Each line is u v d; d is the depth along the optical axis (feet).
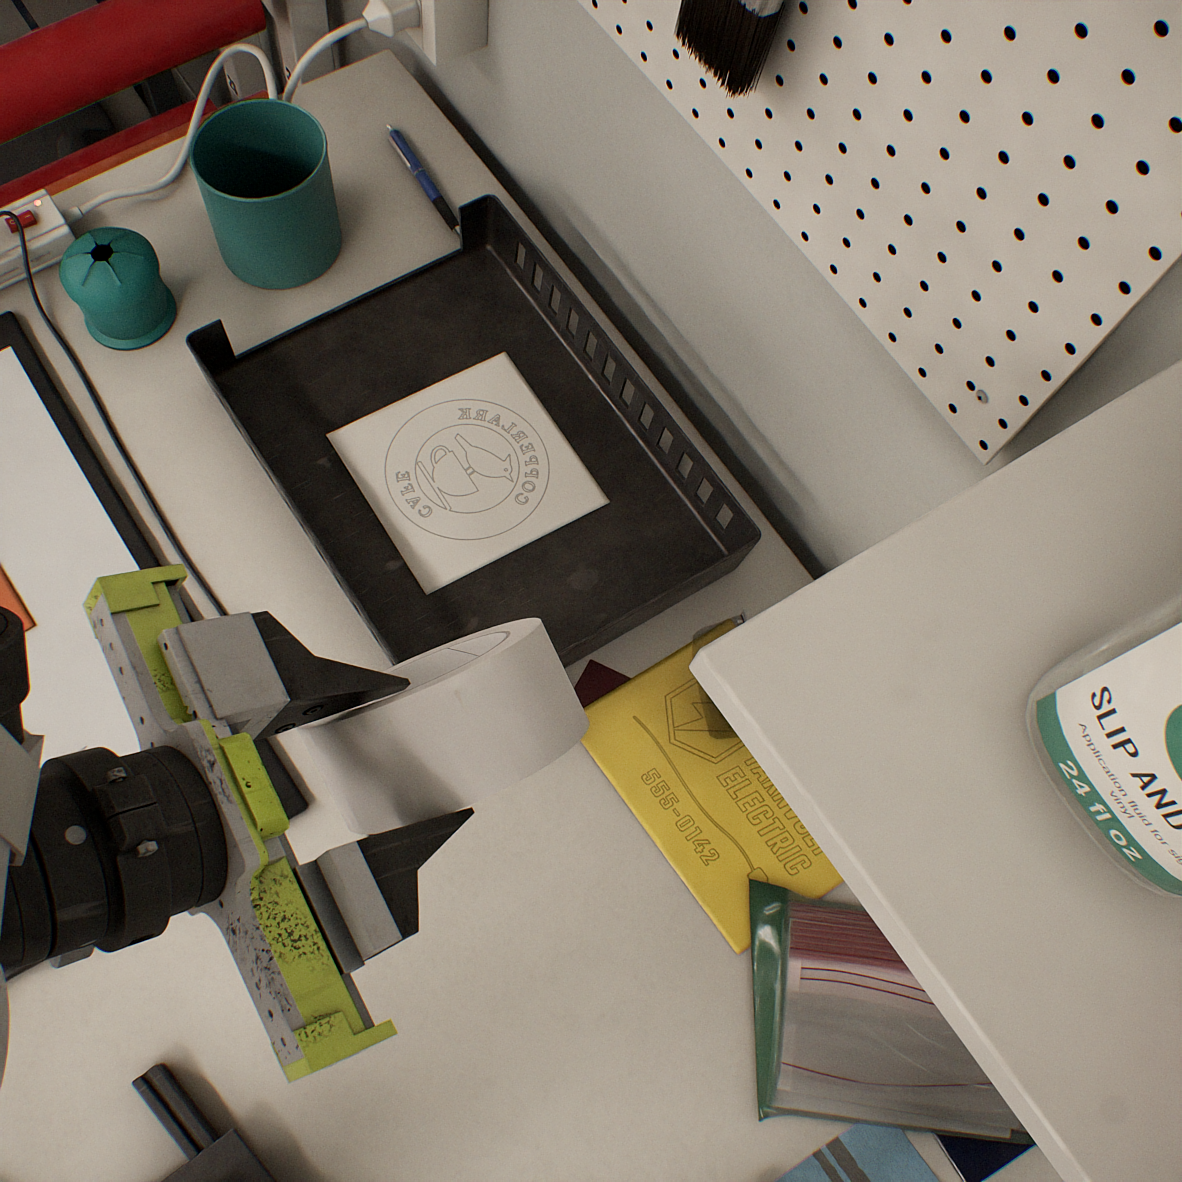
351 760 1.487
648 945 2.607
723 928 2.627
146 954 2.515
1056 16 1.386
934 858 1.265
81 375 2.933
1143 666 1.060
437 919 2.591
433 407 2.971
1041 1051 1.206
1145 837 1.172
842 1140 2.499
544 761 1.506
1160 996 1.233
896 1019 2.540
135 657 1.329
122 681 1.347
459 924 2.591
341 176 3.198
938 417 2.221
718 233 2.535
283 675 1.389
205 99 3.244
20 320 2.984
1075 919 1.254
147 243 2.815
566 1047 2.524
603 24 2.299
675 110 2.399
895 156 1.797
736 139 2.141
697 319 2.844
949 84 1.610
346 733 1.474
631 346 3.270
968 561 1.381
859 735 1.303
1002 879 1.263
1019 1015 1.217
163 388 2.951
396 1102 2.460
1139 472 1.439
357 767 1.485
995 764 1.304
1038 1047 1.207
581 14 2.493
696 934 2.623
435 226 3.166
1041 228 1.619
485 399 2.989
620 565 2.877
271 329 3.027
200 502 2.860
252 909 1.254
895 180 1.830
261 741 2.656
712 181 2.436
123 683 1.346
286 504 2.855
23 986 2.470
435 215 3.177
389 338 3.029
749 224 2.409
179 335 3.003
